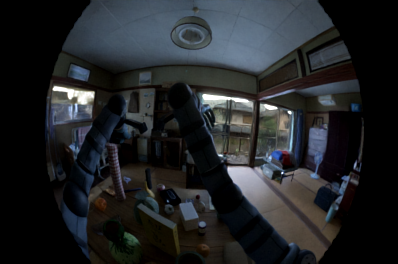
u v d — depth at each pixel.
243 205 0.194
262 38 1.178
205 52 1.965
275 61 1.666
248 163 3.040
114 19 0.572
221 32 1.300
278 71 1.708
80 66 0.830
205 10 0.873
